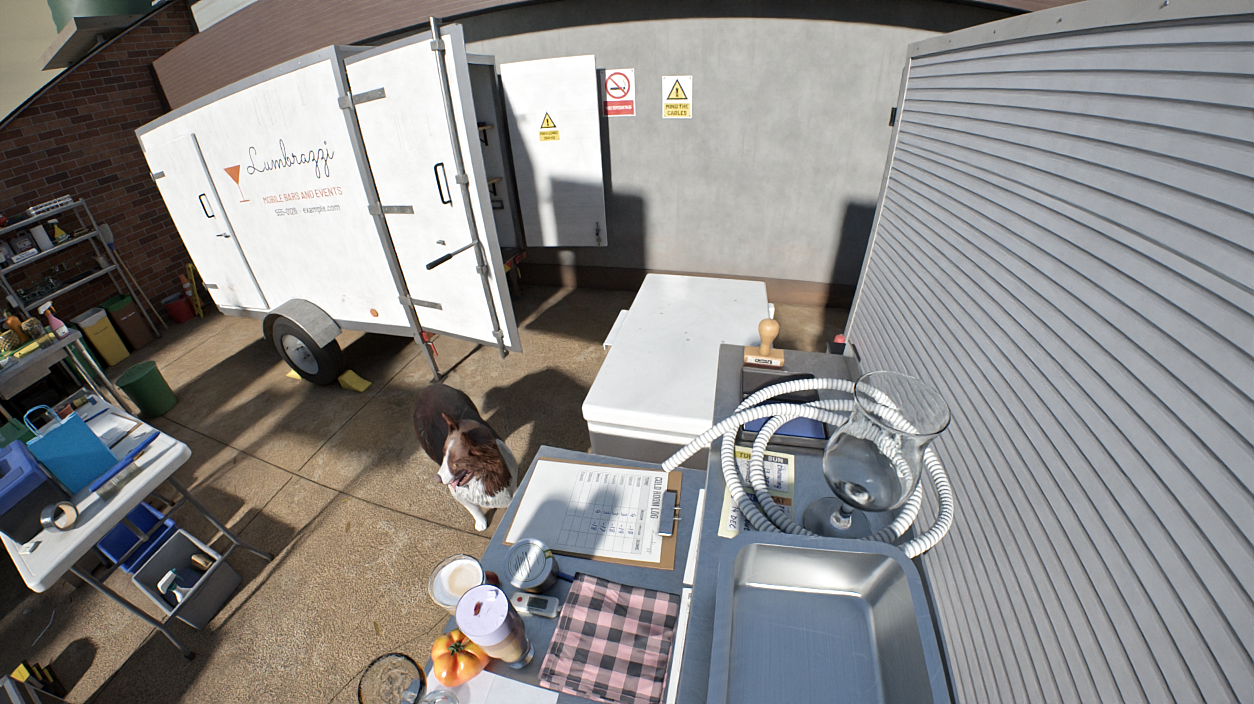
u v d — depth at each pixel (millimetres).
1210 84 246
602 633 573
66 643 914
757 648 284
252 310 2510
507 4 2205
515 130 2740
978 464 710
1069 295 507
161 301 3505
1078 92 455
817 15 2095
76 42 2810
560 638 567
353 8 2326
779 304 3259
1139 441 358
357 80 1411
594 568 675
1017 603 514
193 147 1756
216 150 1769
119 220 2937
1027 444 576
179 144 1764
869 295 1471
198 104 1612
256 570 1374
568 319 3149
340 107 1499
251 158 1754
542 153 2818
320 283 2162
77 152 2406
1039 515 515
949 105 874
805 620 299
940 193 946
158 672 947
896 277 1228
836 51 2188
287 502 1691
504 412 2262
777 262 3103
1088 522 416
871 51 2131
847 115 2392
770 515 379
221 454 1932
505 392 2414
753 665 273
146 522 1412
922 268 1048
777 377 576
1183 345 309
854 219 2768
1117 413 398
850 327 1673
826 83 2314
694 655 284
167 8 2806
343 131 1572
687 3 2225
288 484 1785
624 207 3132
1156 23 296
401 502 1733
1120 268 406
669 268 3348
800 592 319
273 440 2049
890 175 1292
